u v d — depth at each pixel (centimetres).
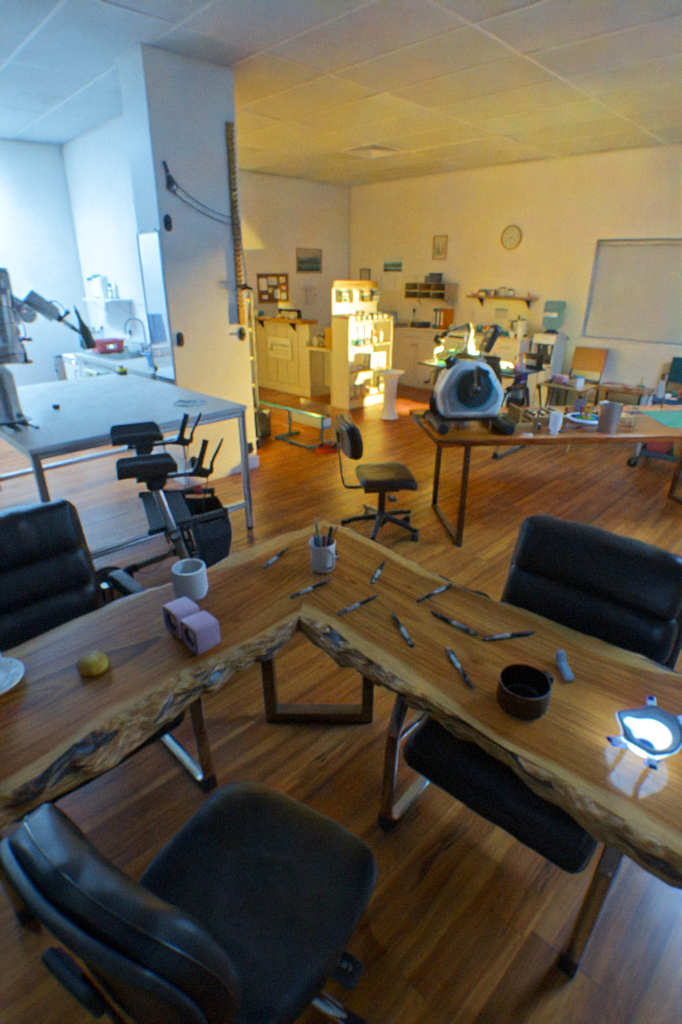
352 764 190.5
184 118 349.4
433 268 795.1
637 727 106.0
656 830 88.1
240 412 332.6
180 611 134.3
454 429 325.2
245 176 728.0
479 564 324.0
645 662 128.1
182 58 336.3
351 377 716.1
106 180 514.1
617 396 660.2
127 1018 121.0
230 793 129.0
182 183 362.2
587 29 293.6
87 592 175.6
